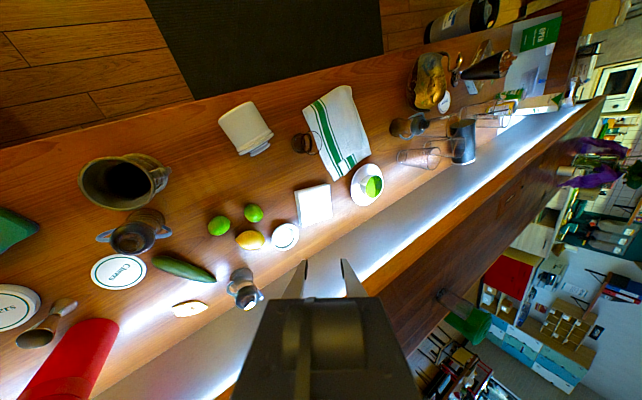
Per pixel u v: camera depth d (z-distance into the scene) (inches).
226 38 40.77
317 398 3.67
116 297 18.22
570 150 46.02
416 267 23.31
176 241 19.43
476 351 209.18
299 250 27.55
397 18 60.32
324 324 4.50
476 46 34.72
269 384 3.94
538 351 169.28
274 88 20.02
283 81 20.26
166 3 35.15
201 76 40.46
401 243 25.99
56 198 14.59
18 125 31.00
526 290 151.78
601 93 86.13
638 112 82.30
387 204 34.59
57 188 14.48
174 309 20.95
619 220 111.76
